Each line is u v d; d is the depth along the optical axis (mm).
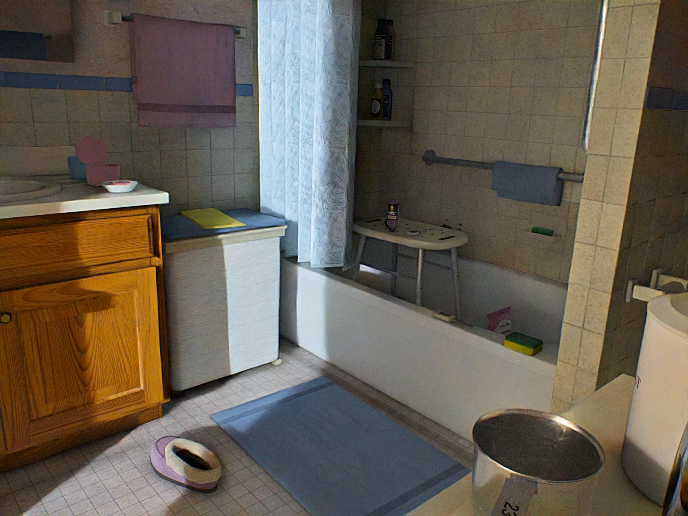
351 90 2093
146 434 1888
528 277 2398
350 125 2124
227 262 2129
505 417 394
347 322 2267
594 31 2098
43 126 1940
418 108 2785
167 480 1666
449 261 2696
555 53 2222
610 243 1371
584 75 2151
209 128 2347
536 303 2368
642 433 390
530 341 1661
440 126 2700
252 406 2065
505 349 1698
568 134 2233
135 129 2148
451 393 1905
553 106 2262
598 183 1371
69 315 1608
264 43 2348
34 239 1502
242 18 2340
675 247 1623
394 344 2079
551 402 1562
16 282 1514
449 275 2701
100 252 1624
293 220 2392
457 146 2644
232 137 2426
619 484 401
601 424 476
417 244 2234
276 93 2322
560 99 2236
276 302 2330
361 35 2765
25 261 1499
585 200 1402
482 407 1814
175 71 2128
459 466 1763
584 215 1409
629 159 1308
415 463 1770
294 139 2303
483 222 2599
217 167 2410
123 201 1619
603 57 1317
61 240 1547
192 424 1954
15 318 1516
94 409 1718
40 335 1567
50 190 1605
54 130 1966
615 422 480
